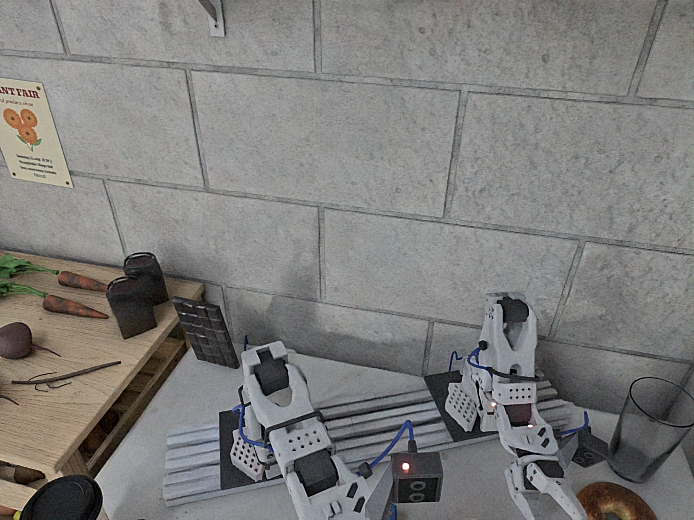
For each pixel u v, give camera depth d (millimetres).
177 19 771
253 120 835
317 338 1086
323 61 753
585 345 928
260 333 1121
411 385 904
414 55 717
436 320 981
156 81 838
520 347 656
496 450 794
